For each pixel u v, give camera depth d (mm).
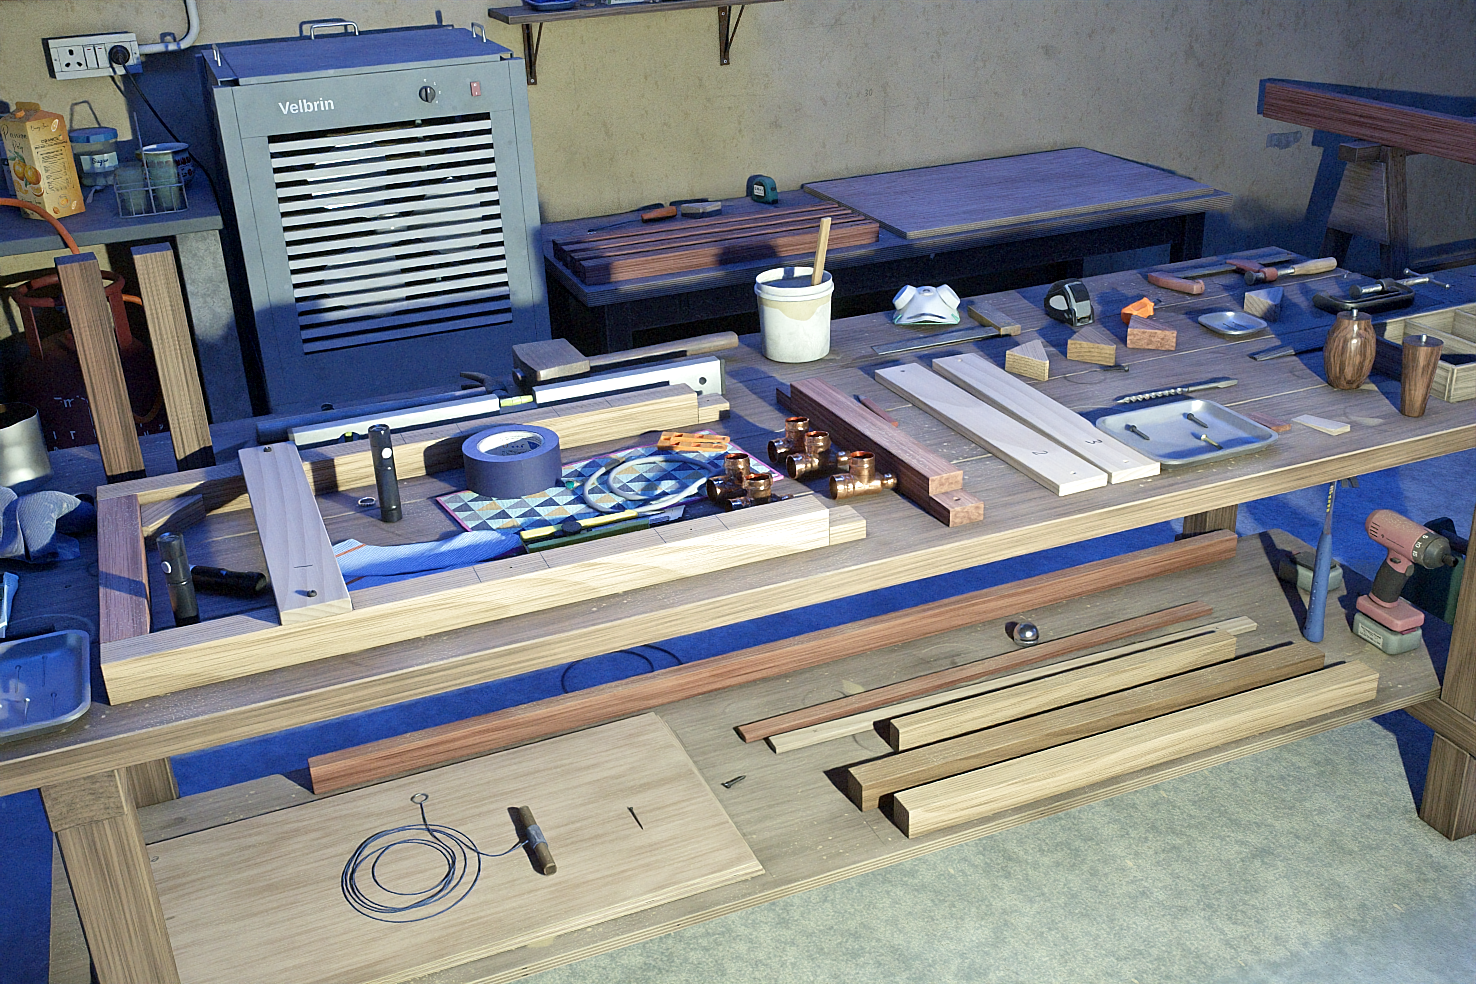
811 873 1932
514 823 2035
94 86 3350
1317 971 2068
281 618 1442
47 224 3017
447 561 1651
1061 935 2154
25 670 1473
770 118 4000
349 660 1470
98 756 1360
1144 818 2395
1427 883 2226
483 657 1476
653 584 1591
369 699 1445
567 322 3892
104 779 1402
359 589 1599
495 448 1869
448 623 1513
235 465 1823
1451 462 3616
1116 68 4356
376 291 3147
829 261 3472
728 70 3906
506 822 2038
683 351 2198
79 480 1916
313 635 1462
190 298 3100
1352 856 2289
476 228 3174
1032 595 2534
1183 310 2377
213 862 1983
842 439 1902
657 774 2127
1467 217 5112
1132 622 2468
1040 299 2460
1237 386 2060
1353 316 2004
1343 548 3226
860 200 3871
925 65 4118
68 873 1445
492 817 2049
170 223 3003
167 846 2018
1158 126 4488
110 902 1473
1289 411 1969
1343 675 2233
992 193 3884
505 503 1787
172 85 3411
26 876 2372
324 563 1533
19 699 1423
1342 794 2432
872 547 1651
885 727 2235
